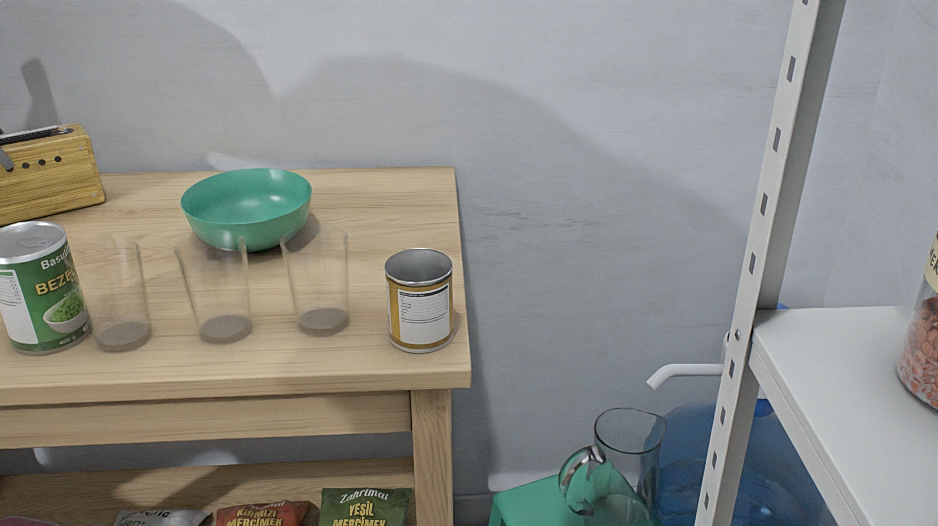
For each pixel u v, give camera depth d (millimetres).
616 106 1200
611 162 1244
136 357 820
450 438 860
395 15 1119
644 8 1132
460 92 1177
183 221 1064
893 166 1174
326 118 1186
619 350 1422
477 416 1480
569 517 1231
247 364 810
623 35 1149
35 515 1372
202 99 1163
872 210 1232
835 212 1308
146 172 1192
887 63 1184
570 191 1265
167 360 816
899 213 1162
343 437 1488
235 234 936
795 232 1322
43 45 1116
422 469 879
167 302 904
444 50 1146
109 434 846
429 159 1226
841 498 520
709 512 759
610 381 1455
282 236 963
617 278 1348
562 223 1292
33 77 1137
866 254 1252
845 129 1237
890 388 590
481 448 1518
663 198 1279
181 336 850
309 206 997
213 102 1166
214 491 1412
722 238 1321
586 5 1125
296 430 857
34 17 1098
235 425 849
